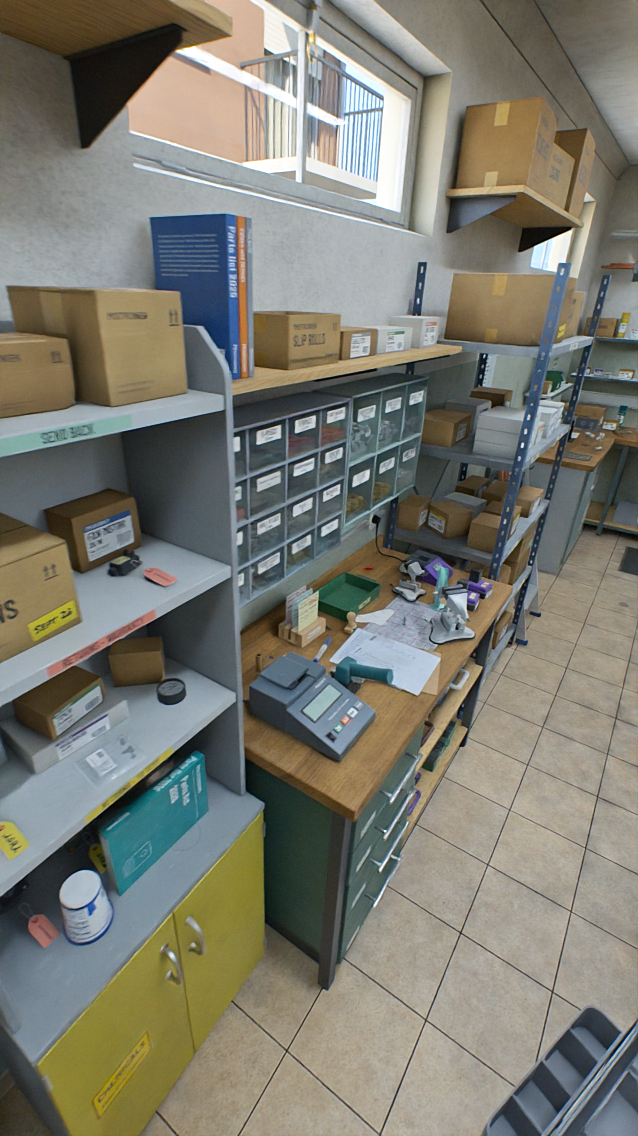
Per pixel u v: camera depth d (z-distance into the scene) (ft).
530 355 5.973
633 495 16.795
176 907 3.706
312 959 5.630
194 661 4.067
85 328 2.384
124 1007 3.510
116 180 3.095
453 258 7.206
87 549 3.223
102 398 2.506
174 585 3.158
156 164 3.616
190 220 3.061
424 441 7.273
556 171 6.967
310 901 5.119
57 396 2.386
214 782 4.554
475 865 6.619
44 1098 3.455
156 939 3.594
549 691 9.602
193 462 3.237
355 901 5.008
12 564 2.365
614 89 8.909
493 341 6.297
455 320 6.464
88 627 2.745
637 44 7.324
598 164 12.143
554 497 12.966
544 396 12.332
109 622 2.791
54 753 3.238
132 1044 3.745
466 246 7.443
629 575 13.783
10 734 3.258
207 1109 4.577
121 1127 3.977
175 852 3.980
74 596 2.690
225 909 4.366
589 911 6.168
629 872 6.607
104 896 3.454
